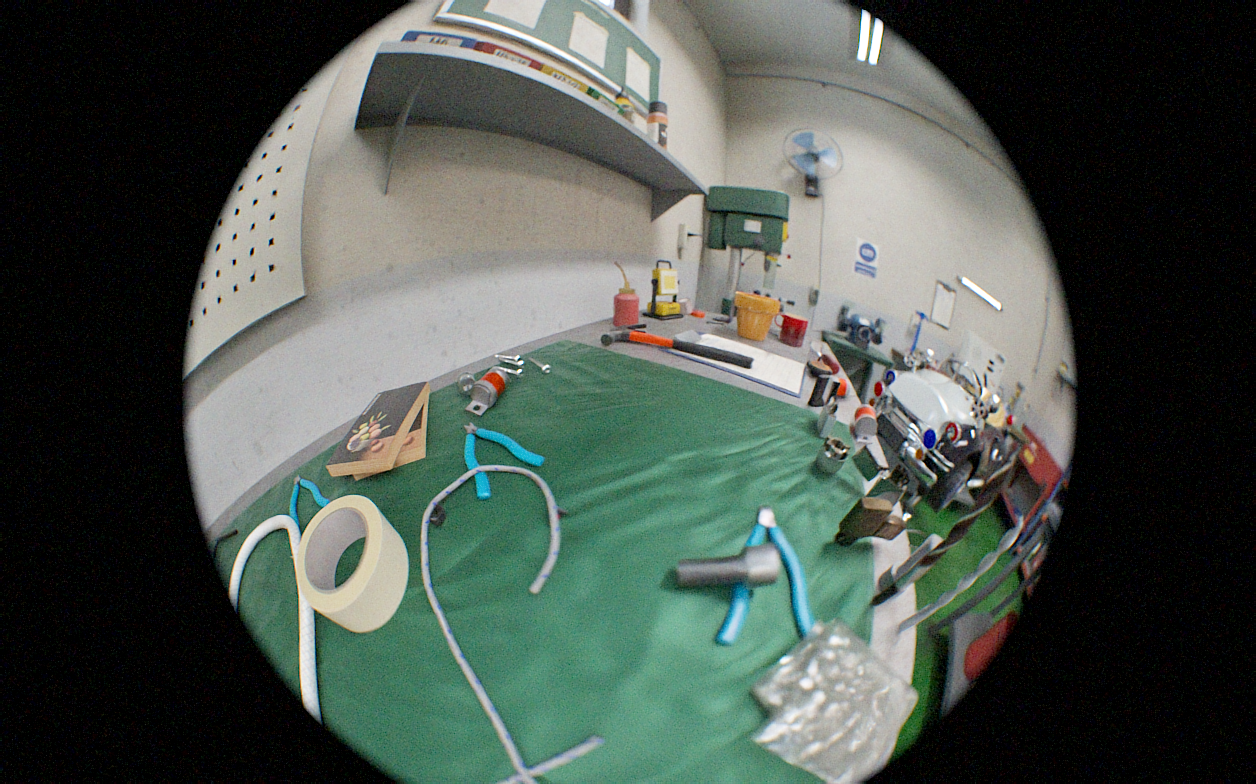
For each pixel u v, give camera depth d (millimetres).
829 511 186
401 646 64
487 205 363
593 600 132
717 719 57
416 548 135
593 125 335
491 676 73
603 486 223
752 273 1684
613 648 104
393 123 116
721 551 166
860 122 553
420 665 59
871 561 127
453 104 156
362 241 197
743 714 56
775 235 1051
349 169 108
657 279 787
